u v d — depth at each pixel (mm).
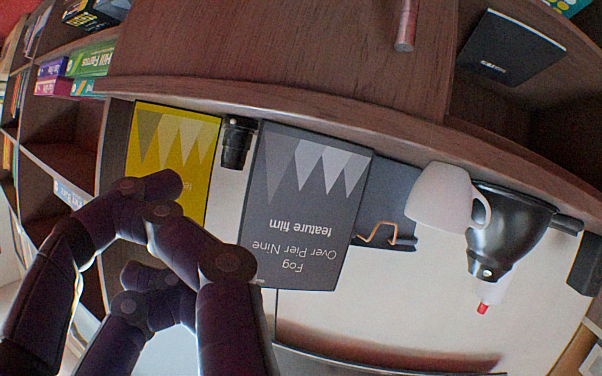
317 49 176
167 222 87
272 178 255
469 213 187
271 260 274
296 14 175
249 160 616
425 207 194
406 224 394
